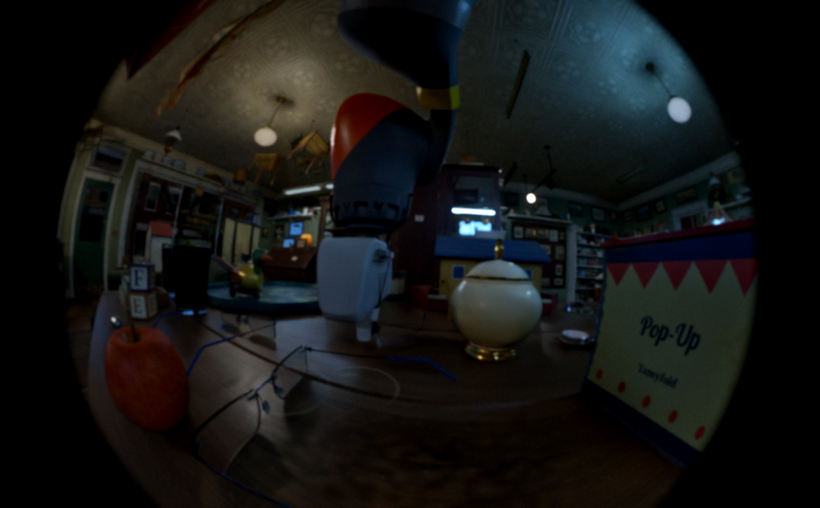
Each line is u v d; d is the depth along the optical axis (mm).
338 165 211
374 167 202
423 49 107
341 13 75
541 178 3707
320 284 157
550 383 135
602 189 3240
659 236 54
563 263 4048
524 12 503
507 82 1494
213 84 988
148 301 122
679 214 1413
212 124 1716
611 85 790
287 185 4961
